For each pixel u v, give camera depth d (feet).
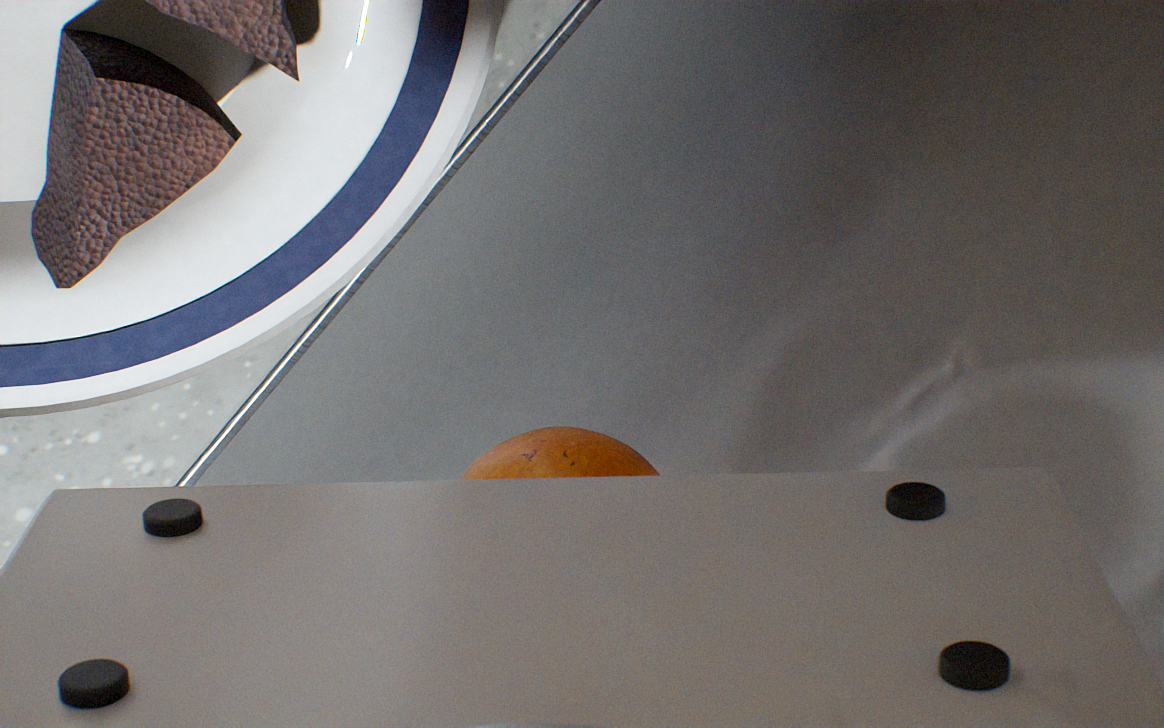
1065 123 0.998
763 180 1.133
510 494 0.682
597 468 0.808
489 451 0.844
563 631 0.589
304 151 0.995
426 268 1.323
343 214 1.017
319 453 1.330
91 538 0.659
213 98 0.999
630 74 1.250
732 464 1.069
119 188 0.940
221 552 0.646
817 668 0.564
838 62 1.126
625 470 0.815
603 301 1.189
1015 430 0.951
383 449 1.284
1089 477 0.913
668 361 1.132
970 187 1.025
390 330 1.326
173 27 0.967
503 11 1.054
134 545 0.653
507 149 1.310
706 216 1.154
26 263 0.983
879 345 1.029
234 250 1.011
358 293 1.367
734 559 0.630
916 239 1.038
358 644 0.585
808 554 0.632
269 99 0.993
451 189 1.337
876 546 0.636
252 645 0.587
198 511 0.664
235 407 1.151
